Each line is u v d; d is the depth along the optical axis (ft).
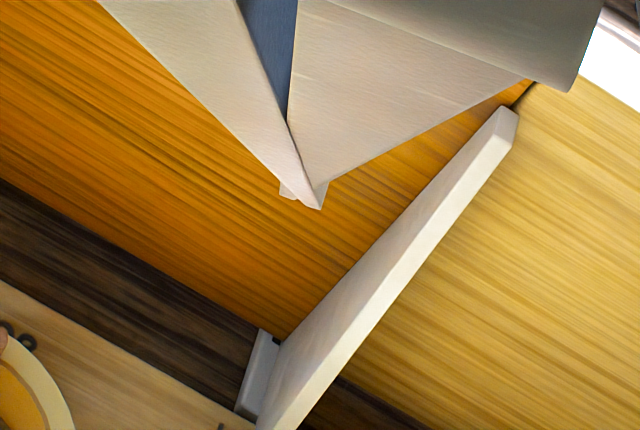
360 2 0.380
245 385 2.651
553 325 2.430
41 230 2.650
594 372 2.482
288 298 2.589
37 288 2.617
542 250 2.313
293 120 0.531
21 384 2.385
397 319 2.540
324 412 2.731
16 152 2.531
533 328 2.450
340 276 2.505
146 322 2.666
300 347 2.560
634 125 2.081
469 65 0.449
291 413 2.489
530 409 2.604
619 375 2.468
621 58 2.075
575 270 2.323
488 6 0.368
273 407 2.565
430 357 2.586
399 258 2.264
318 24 0.460
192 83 0.530
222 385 2.680
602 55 2.066
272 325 2.657
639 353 2.415
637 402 2.503
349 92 0.495
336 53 0.473
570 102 2.086
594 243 2.268
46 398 2.392
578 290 2.353
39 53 2.341
